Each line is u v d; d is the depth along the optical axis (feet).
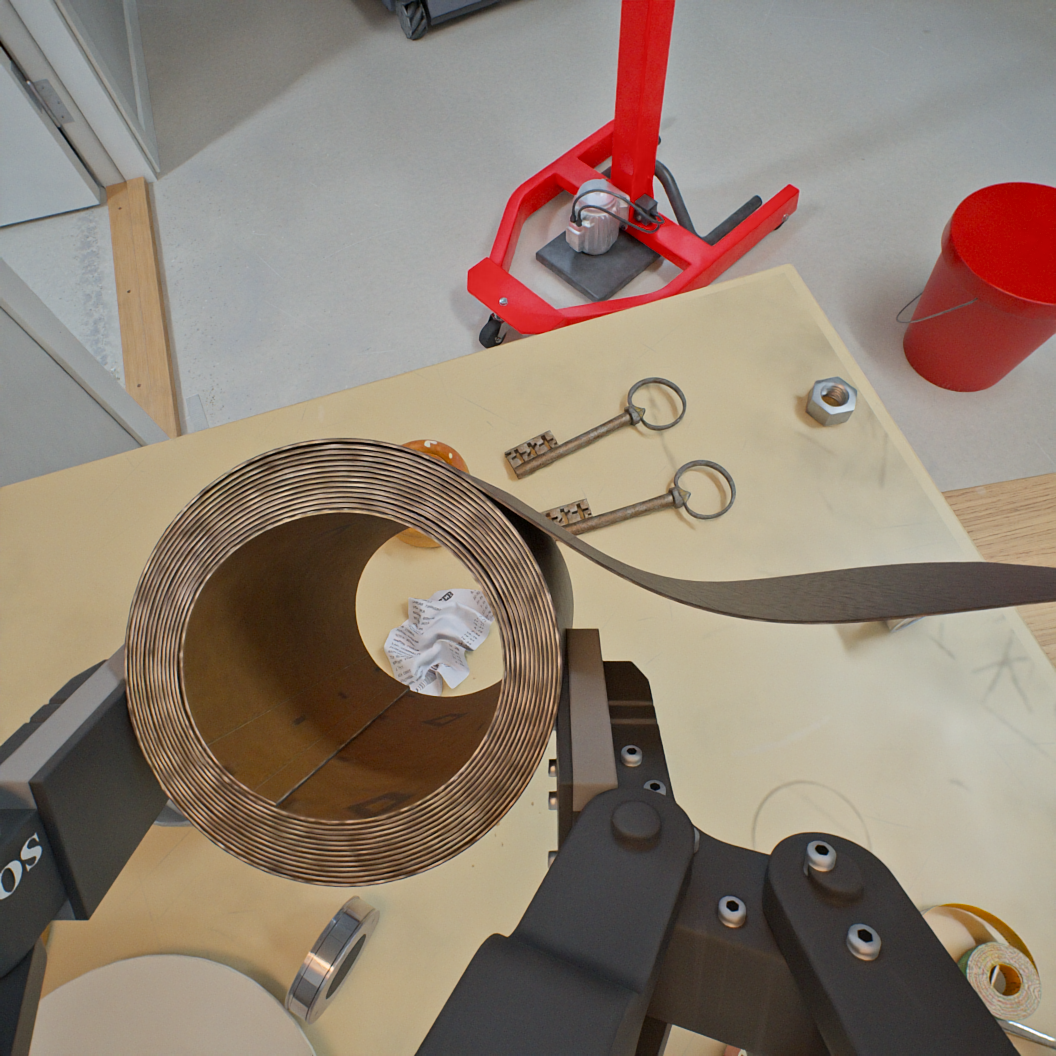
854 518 1.623
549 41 6.333
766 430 1.729
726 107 5.890
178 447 1.758
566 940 0.205
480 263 4.828
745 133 5.750
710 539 1.611
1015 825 1.345
